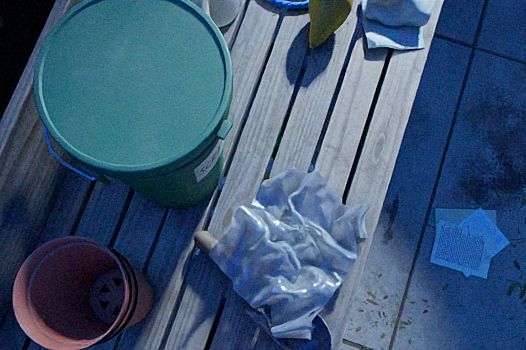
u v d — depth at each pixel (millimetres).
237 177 495
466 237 1319
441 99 1397
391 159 499
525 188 1349
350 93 512
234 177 495
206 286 475
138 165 293
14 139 386
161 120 301
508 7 1451
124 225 486
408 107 509
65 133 299
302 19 527
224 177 1129
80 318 401
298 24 526
